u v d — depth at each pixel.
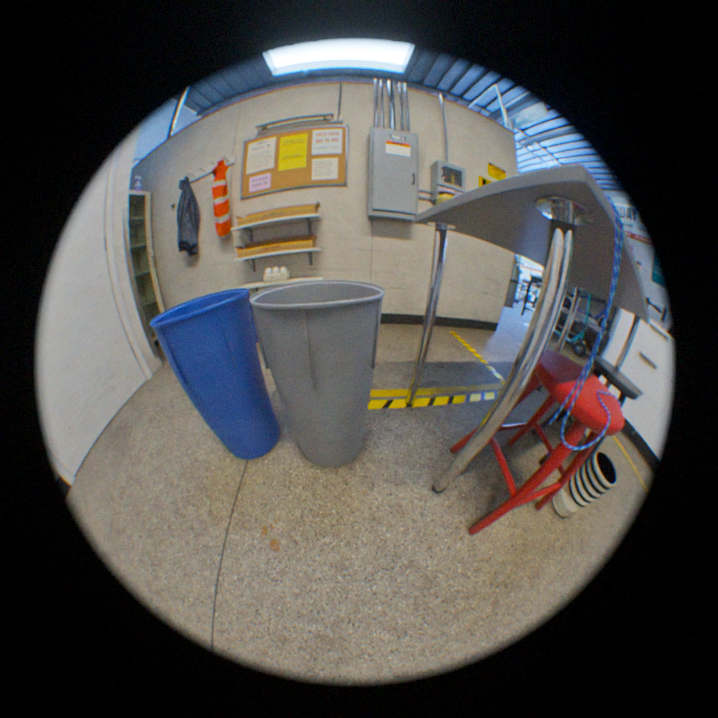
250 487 0.443
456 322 1.663
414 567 0.265
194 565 0.172
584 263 0.179
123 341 0.586
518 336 1.650
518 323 2.165
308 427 0.408
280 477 0.491
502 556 0.220
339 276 1.418
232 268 1.287
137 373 0.719
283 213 0.984
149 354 0.838
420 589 0.208
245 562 0.242
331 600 0.194
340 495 0.458
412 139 0.664
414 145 0.696
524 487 0.233
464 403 0.786
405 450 0.595
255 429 0.486
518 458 0.492
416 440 0.630
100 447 0.280
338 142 0.761
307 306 0.239
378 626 0.128
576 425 0.162
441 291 1.498
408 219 1.076
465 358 1.156
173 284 1.248
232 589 0.160
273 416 0.589
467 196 0.202
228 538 0.286
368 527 0.375
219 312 0.297
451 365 1.075
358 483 0.494
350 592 0.216
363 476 0.515
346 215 1.144
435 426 0.681
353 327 0.287
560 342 0.646
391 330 1.522
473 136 0.595
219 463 0.490
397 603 0.182
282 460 0.546
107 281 0.368
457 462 0.359
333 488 0.477
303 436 0.447
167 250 1.036
